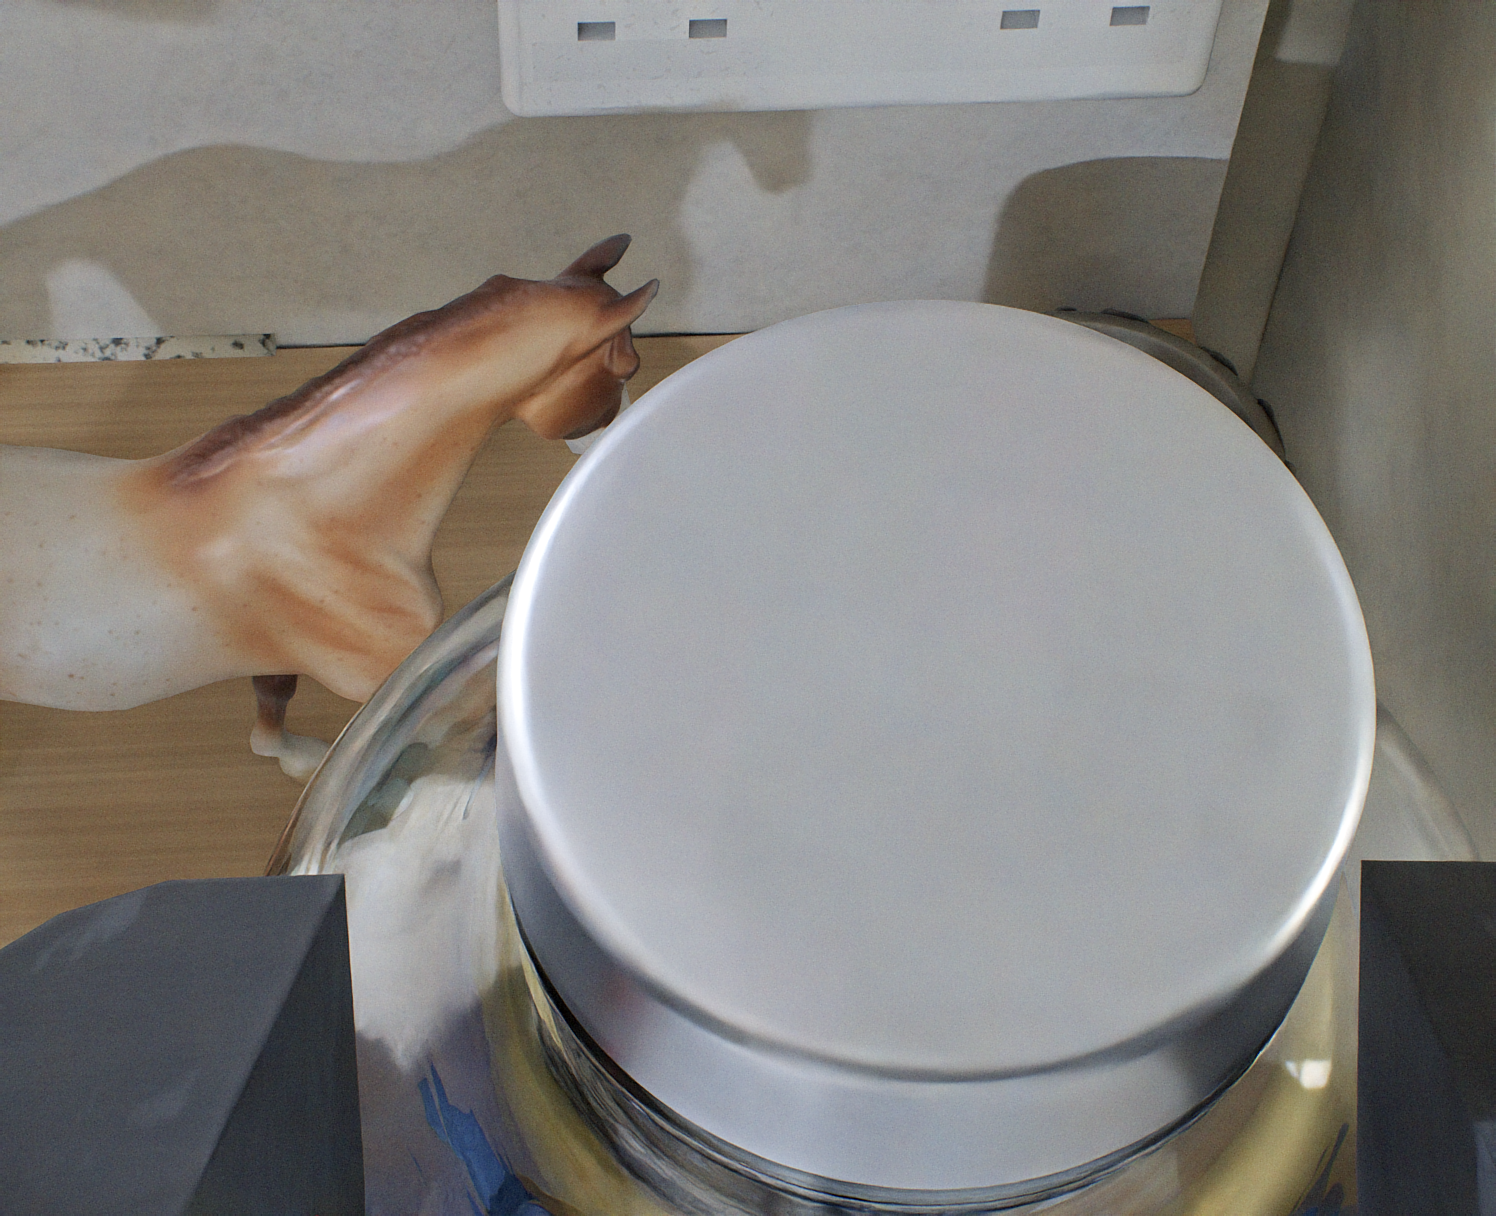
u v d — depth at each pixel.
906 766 0.143
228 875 0.675
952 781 0.143
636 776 0.143
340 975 0.177
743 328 0.768
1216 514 0.148
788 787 0.143
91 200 0.714
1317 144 0.807
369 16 0.673
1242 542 0.148
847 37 0.632
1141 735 0.144
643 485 0.149
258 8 0.669
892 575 0.147
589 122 0.704
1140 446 0.150
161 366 0.754
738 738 0.144
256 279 0.740
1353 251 0.777
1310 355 0.822
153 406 0.747
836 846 0.141
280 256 0.734
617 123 0.705
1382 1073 0.170
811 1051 0.138
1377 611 0.767
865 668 0.145
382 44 0.680
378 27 0.676
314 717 0.699
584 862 0.141
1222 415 0.151
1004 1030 0.138
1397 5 0.733
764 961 0.139
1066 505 0.149
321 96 0.692
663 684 0.145
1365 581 0.777
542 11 0.620
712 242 0.741
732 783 0.143
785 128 0.711
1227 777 0.143
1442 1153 0.152
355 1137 0.181
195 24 0.671
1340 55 0.787
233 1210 0.148
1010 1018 0.138
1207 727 0.144
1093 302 0.770
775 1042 0.138
